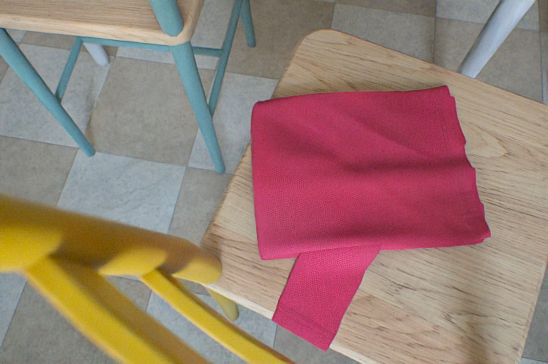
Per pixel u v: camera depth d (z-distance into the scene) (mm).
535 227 460
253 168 478
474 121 509
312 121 498
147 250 242
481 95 521
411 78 533
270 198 463
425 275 445
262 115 494
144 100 1059
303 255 447
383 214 458
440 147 491
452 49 1090
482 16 1127
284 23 1134
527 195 474
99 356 847
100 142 1020
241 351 244
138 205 960
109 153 1009
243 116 1035
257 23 1137
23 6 593
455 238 445
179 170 988
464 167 473
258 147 480
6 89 1083
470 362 414
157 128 1029
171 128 1028
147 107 1051
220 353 844
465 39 1101
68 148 1017
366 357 419
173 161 997
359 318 432
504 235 458
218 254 459
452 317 429
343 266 445
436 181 466
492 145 497
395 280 444
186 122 1033
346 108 502
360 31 1118
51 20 584
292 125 497
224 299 581
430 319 429
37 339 862
